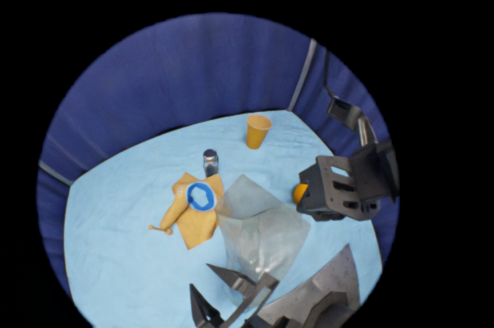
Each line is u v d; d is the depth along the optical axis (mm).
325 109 373
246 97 479
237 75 355
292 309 206
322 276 233
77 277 227
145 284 254
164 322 208
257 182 372
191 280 264
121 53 144
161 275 268
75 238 295
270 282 120
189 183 291
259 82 403
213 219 285
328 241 282
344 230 288
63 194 355
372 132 51
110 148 419
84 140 318
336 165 73
